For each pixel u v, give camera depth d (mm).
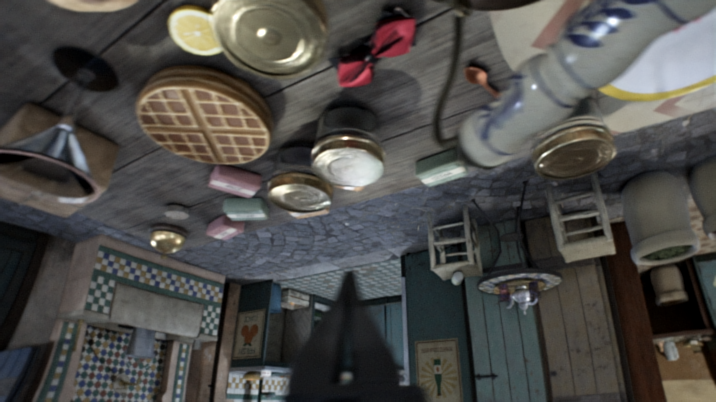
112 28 437
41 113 545
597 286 2497
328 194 624
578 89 167
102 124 593
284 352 4747
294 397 161
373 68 475
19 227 2944
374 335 190
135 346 3286
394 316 4801
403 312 3323
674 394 3766
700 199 2138
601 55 150
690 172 2299
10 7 416
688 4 125
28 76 499
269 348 4614
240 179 700
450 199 2592
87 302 2867
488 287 2383
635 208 2266
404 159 686
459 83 525
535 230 2811
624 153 2120
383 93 540
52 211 673
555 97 172
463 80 520
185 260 3665
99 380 3209
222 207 852
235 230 891
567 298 2559
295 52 371
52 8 412
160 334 3768
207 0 413
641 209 2228
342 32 452
